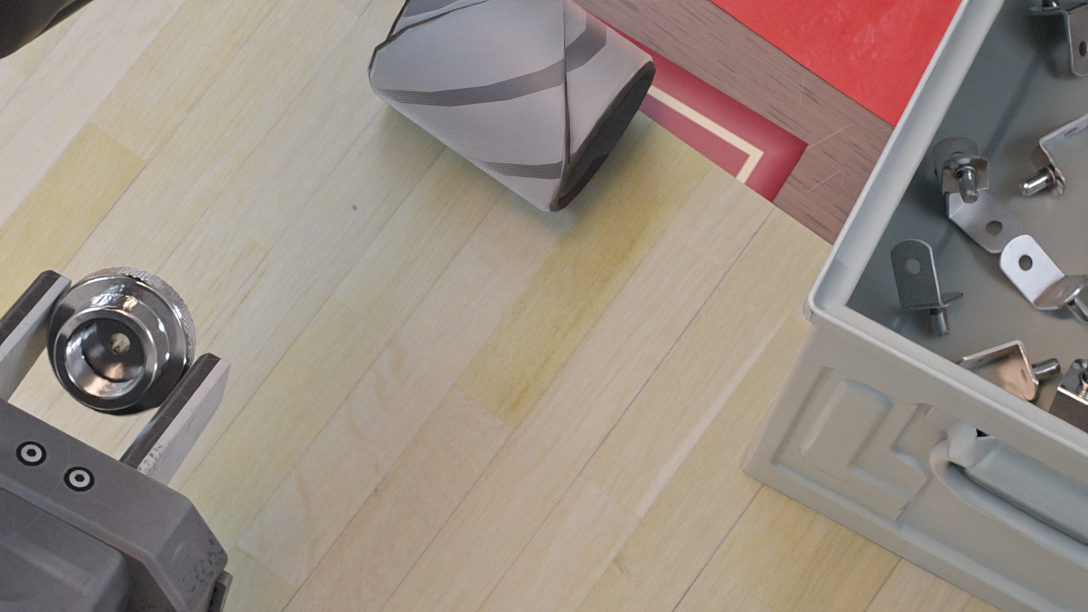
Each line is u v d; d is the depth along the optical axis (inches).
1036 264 41.68
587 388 41.32
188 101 42.19
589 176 41.96
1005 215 41.86
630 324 41.59
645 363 41.45
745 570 40.73
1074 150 42.38
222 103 42.21
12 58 42.26
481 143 40.33
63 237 41.58
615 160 42.23
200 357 33.90
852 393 35.87
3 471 31.42
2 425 31.79
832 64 42.76
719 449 41.17
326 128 42.17
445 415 41.13
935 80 34.73
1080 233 42.05
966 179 40.66
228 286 41.49
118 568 31.19
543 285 41.69
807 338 35.11
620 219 41.99
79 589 30.85
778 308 41.74
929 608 40.69
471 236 41.84
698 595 40.61
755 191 42.22
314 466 40.86
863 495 39.51
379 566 40.53
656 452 41.12
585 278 41.74
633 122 42.39
